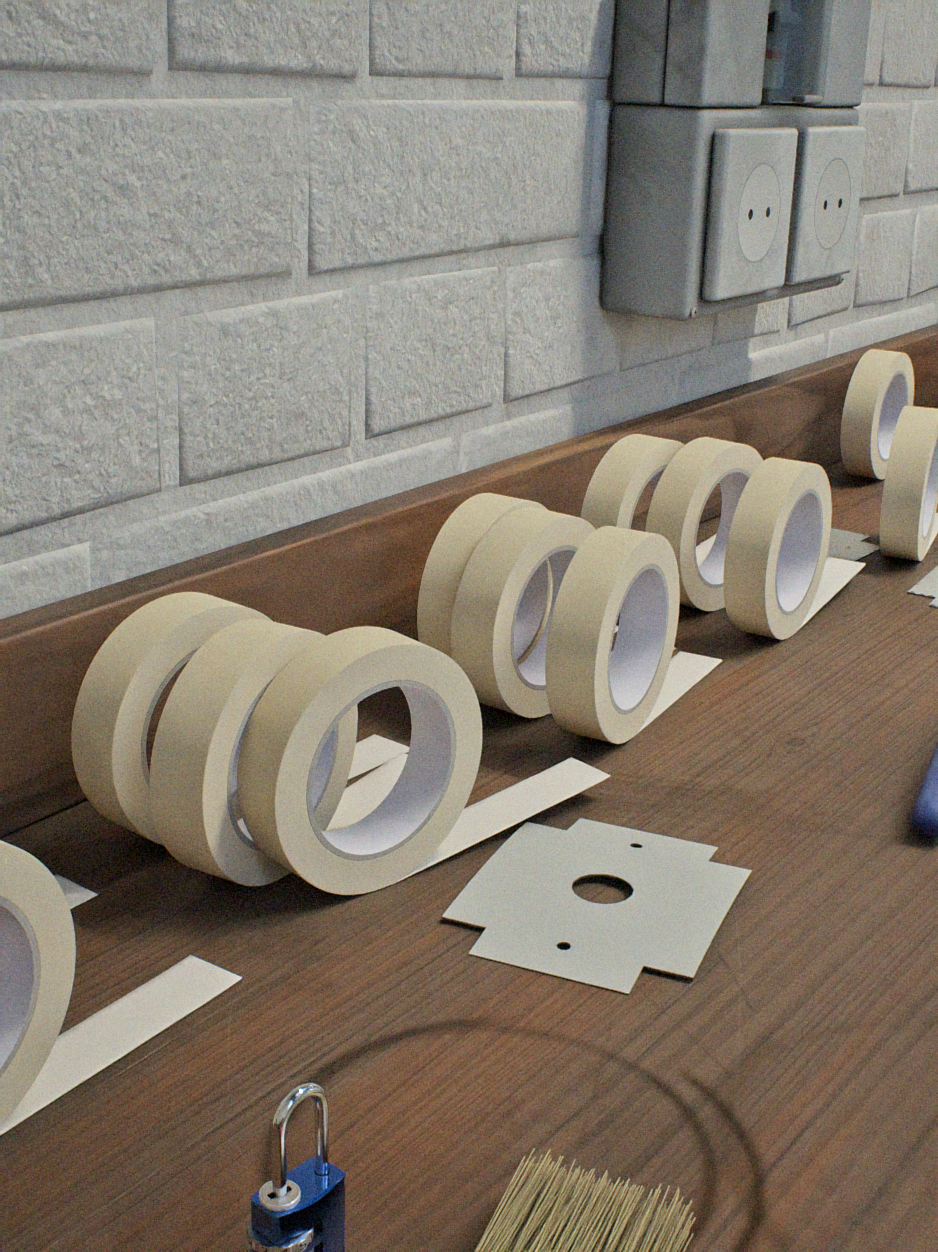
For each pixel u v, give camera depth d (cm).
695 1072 42.0
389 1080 41.3
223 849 48.0
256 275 61.5
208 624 50.9
